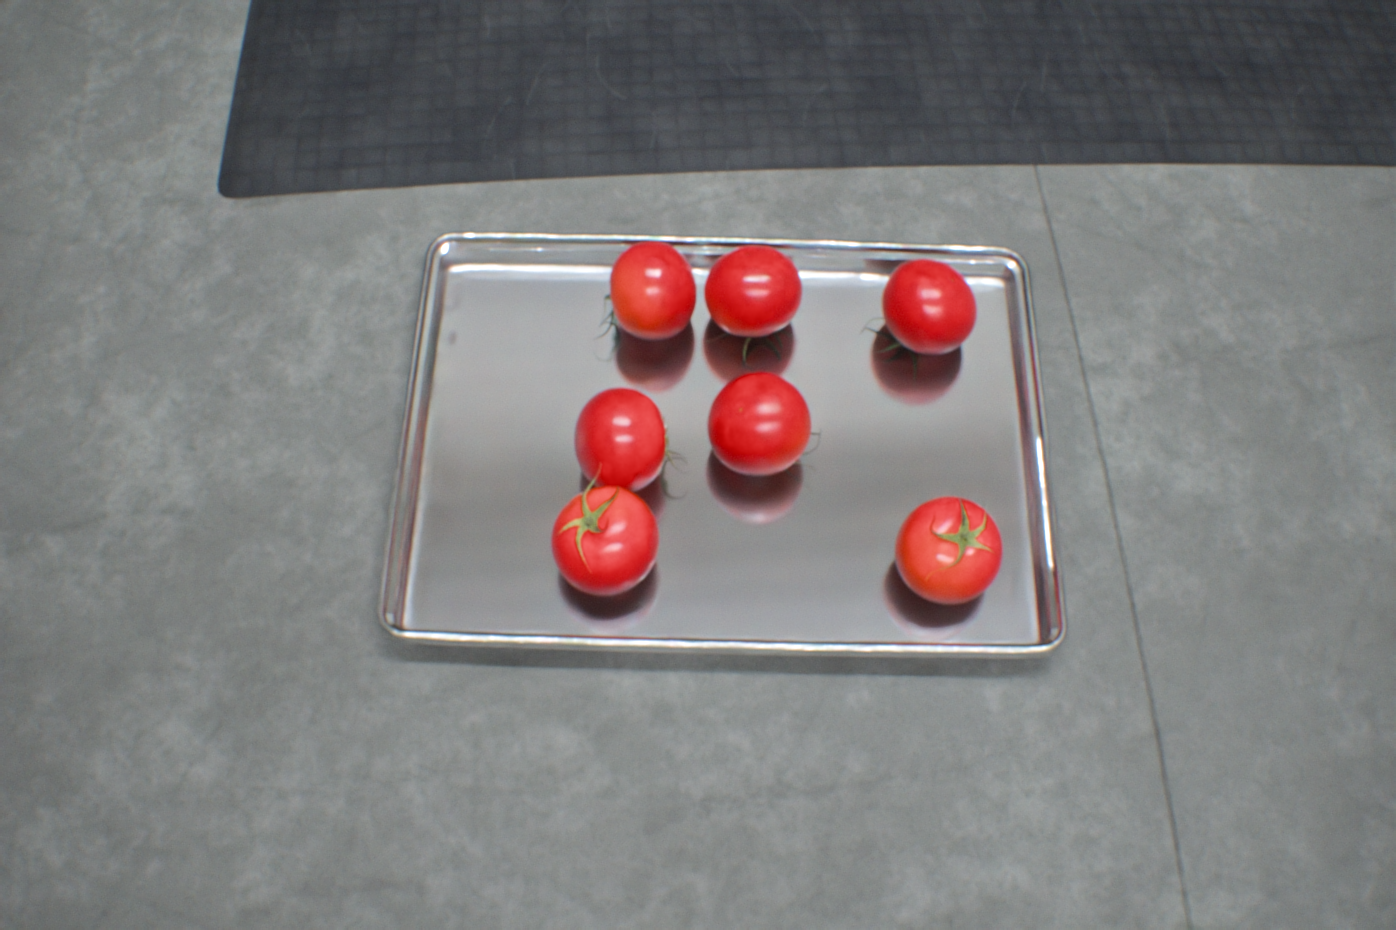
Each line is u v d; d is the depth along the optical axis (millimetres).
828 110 1185
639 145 1163
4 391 1050
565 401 1051
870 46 1223
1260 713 941
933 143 1170
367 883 879
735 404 981
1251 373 1075
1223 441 1045
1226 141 1182
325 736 926
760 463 980
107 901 866
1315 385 1071
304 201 1140
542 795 911
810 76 1204
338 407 1047
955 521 939
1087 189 1158
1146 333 1090
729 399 985
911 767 923
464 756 922
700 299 1096
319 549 991
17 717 924
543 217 1134
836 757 926
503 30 1226
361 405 1048
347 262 1111
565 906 876
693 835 900
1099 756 927
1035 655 936
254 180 1145
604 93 1191
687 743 929
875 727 936
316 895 874
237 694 938
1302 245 1137
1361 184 1172
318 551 991
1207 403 1061
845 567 990
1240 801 911
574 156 1157
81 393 1050
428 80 1197
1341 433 1050
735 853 894
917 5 1250
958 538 936
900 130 1176
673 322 1036
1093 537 1005
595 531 929
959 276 1042
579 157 1157
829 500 1015
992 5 1253
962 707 943
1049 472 997
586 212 1136
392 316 1086
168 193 1144
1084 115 1191
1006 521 1009
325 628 963
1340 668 957
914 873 889
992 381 1065
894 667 957
